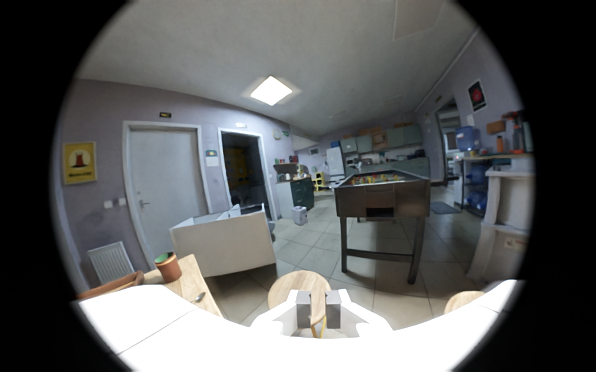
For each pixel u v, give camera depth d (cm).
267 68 134.0
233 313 62.8
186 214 135.5
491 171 27.6
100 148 52.5
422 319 31.4
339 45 103.4
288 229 214.1
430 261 64.6
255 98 199.0
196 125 146.5
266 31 80.1
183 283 23.4
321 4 55.7
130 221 75.3
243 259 100.6
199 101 148.4
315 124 387.0
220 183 176.9
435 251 70.5
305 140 457.4
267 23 71.5
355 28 77.8
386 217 63.8
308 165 601.1
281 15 65.2
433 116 192.6
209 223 92.7
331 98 235.4
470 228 66.7
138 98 79.2
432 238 86.8
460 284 34.0
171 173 124.1
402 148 337.2
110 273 43.9
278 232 208.0
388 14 53.9
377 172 153.8
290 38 92.6
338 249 129.1
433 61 93.8
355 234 151.1
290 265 117.8
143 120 88.5
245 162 518.3
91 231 40.9
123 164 73.0
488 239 27.0
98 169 51.7
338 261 109.2
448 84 106.9
